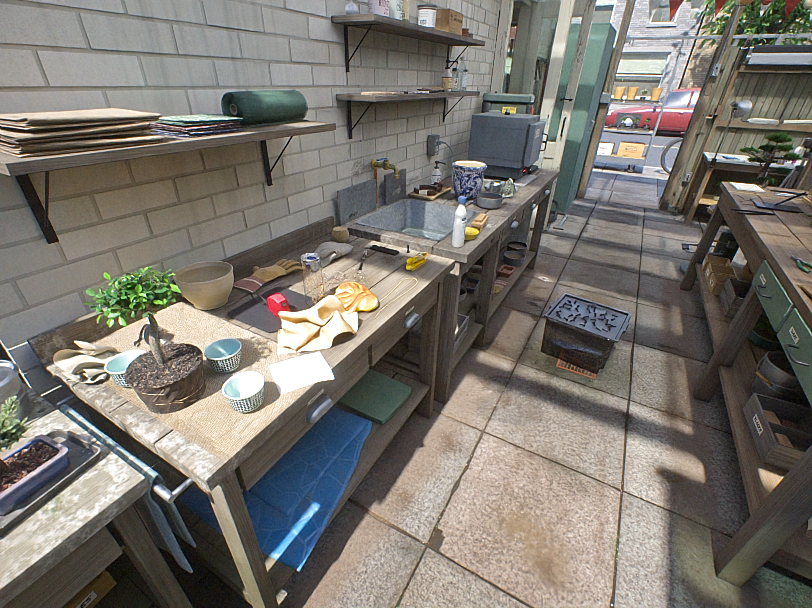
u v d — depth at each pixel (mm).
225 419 782
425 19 1782
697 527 1471
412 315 1340
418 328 2151
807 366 1129
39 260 898
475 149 2578
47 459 682
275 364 933
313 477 1369
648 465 1705
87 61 876
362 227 1778
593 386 2142
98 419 1014
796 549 1168
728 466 1710
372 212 1978
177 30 1018
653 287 3202
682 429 1888
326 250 1431
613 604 1250
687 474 1670
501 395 2068
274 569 1115
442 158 2660
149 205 1078
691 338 2568
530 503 1540
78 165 704
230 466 714
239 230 1362
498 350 2408
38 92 820
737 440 1524
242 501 819
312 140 1551
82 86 883
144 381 751
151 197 1076
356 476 1381
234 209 1322
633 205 5348
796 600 1269
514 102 2765
